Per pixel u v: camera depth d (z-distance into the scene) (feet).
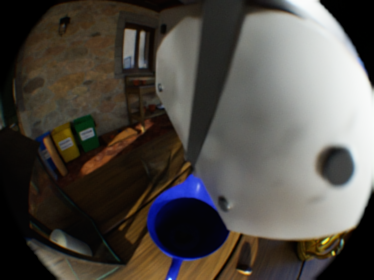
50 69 2.006
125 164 1.081
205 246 0.441
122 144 5.612
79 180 0.768
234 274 0.288
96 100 5.142
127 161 1.124
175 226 0.602
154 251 0.439
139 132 6.908
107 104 5.840
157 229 0.479
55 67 2.225
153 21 5.193
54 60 1.959
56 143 3.015
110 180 0.870
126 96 6.688
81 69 3.588
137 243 0.465
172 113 0.212
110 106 6.075
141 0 3.183
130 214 0.643
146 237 0.515
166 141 1.535
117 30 3.898
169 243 0.486
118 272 0.244
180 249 0.463
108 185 0.818
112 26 3.487
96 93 4.975
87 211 0.547
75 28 1.835
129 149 5.294
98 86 4.899
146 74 6.710
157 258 0.400
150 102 8.646
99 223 0.505
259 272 0.248
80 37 2.466
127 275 0.247
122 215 0.617
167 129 7.513
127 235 0.496
